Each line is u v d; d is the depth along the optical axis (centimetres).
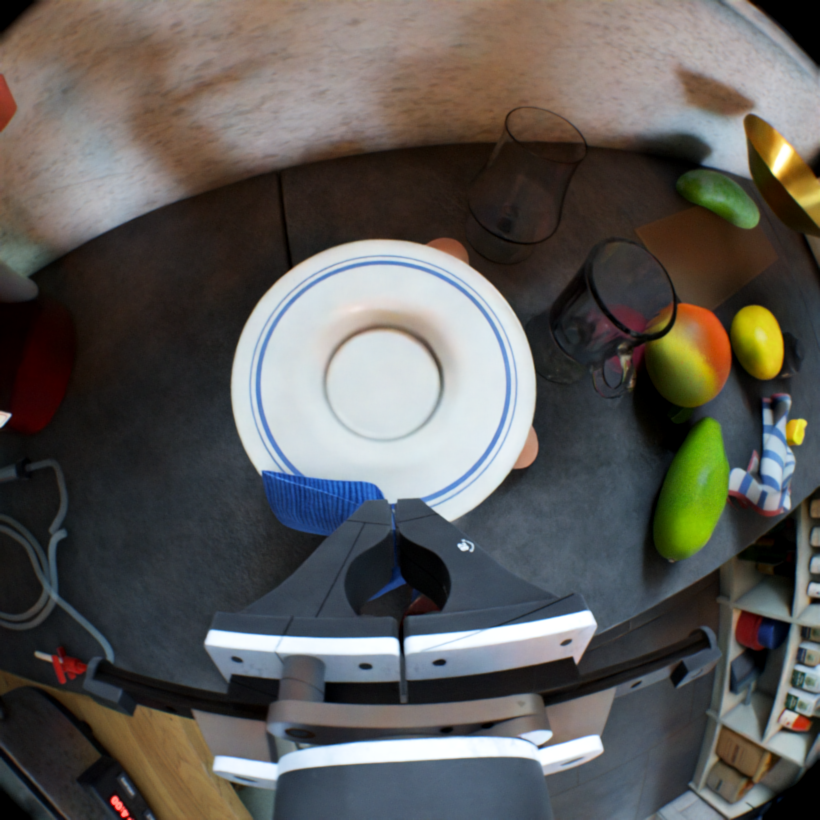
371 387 20.0
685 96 28.7
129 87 20.2
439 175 39.0
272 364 18.9
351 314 19.7
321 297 19.5
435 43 25.1
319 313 19.4
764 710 78.3
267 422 18.4
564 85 30.7
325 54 24.7
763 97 22.6
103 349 34.9
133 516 32.4
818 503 69.5
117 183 31.0
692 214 40.1
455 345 19.5
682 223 39.6
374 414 19.8
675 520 28.4
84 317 35.4
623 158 41.2
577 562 33.1
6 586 29.7
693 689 110.4
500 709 6.0
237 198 37.9
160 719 28.8
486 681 7.6
